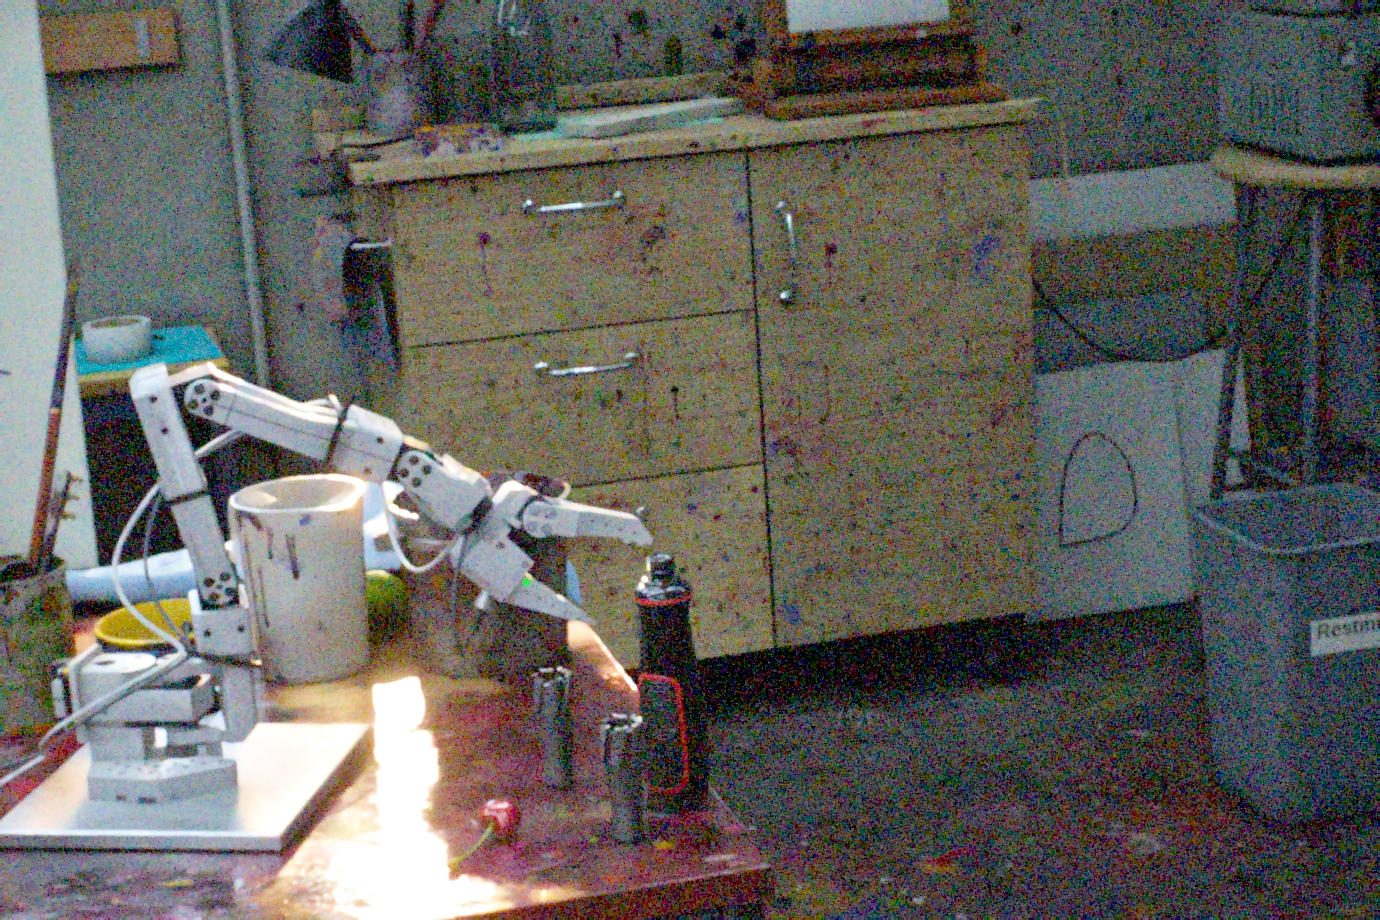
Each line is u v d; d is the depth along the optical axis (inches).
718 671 159.72
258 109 153.32
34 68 86.97
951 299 146.52
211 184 153.59
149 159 152.35
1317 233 137.93
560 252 140.11
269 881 57.87
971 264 146.36
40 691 68.25
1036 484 150.46
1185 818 132.53
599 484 143.75
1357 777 130.57
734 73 158.53
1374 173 135.18
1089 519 164.97
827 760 143.74
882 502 148.23
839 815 135.85
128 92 151.19
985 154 145.09
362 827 60.65
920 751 144.19
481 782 63.01
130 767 62.52
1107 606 165.53
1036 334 165.14
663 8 158.18
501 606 70.12
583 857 58.07
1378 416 152.53
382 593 73.79
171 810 61.19
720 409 144.46
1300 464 152.97
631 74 158.59
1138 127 167.92
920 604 150.28
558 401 141.95
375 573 74.26
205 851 59.83
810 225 143.39
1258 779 131.62
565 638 72.14
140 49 150.02
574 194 139.59
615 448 143.40
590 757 64.21
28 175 86.96
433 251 138.31
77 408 87.26
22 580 68.03
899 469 148.04
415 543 69.93
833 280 144.46
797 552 147.58
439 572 69.99
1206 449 167.54
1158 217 168.31
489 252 139.11
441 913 55.58
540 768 63.68
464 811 61.23
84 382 140.81
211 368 61.40
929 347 146.83
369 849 59.32
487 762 64.32
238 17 151.83
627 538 64.67
